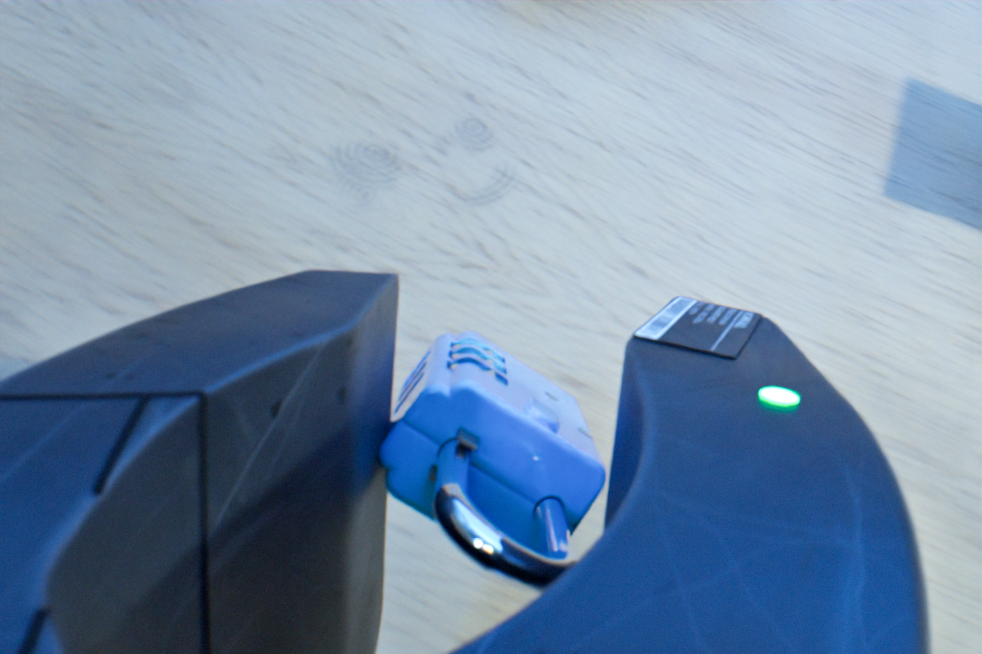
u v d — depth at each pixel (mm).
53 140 199
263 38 238
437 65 250
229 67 228
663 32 285
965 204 273
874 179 269
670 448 70
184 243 194
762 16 304
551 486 113
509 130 243
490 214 224
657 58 277
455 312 204
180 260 191
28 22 217
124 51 221
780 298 232
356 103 234
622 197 239
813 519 64
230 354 73
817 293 236
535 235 224
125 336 73
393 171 223
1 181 188
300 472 80
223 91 223
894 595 56
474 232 219
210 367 70
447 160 230
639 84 268
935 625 186
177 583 62
